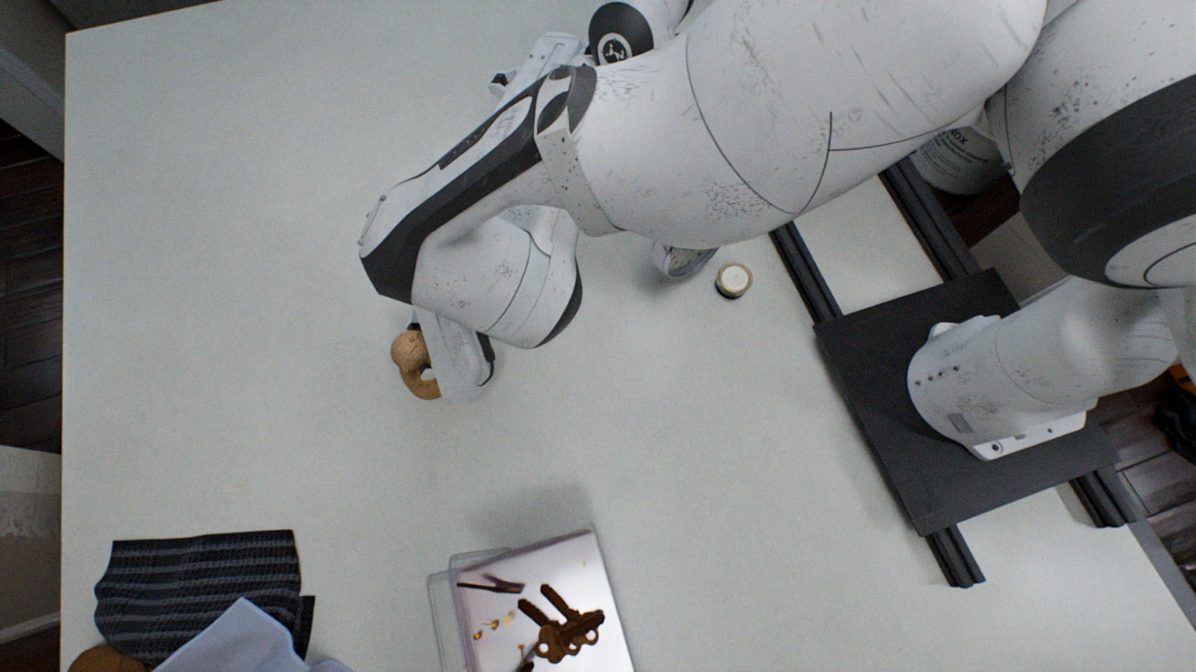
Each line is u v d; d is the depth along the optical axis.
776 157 0.222
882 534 0.670
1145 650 0.628
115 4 1.618
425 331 0.615
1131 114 0.171
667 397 0.729
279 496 0.680
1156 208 0.170
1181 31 0.165
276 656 0.591
